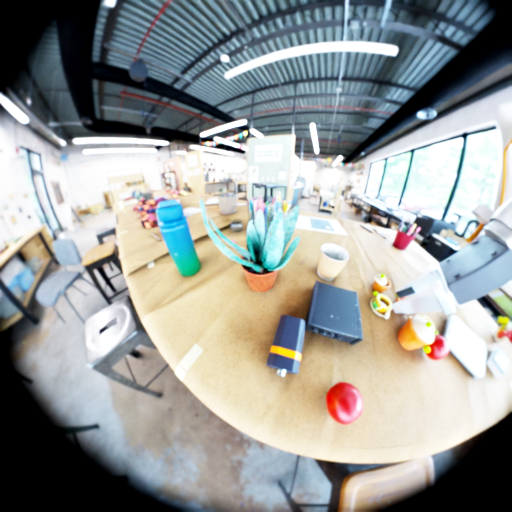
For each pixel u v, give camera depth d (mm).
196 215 825
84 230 1184
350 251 527
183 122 3534
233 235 600
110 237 1356
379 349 141
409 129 1852
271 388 102
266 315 242
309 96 1951
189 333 165
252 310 251
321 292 269
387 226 2255
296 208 272
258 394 92
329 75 1519
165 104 1633
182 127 4008
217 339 171
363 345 159
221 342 167
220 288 297
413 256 463
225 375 112
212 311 228
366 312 235
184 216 283
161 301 208
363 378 99
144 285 227
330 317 203
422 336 98
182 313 201
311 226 796
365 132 3744
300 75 1686
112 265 863
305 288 328
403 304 96
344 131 4141
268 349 169
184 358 117
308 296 300
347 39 642
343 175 9222
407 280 315
